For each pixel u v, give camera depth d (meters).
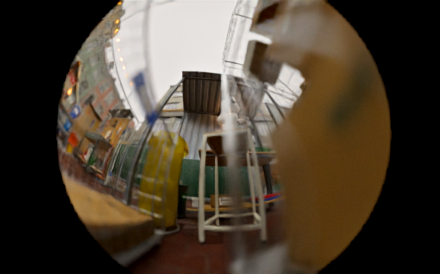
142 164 2.637
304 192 0.077
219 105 2.288
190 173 2.933
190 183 2.728
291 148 0.119
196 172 3.028
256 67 0.400
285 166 0.056
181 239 0.284
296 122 0.112
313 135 0.082
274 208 1.002
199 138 1.904
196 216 0.929
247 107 2.342
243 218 0.824
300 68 0.118
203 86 1.897
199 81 1.786
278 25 0.121
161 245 0.160
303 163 0.092
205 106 2.261
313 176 0.072
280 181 0.129
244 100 2.192
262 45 0.296
